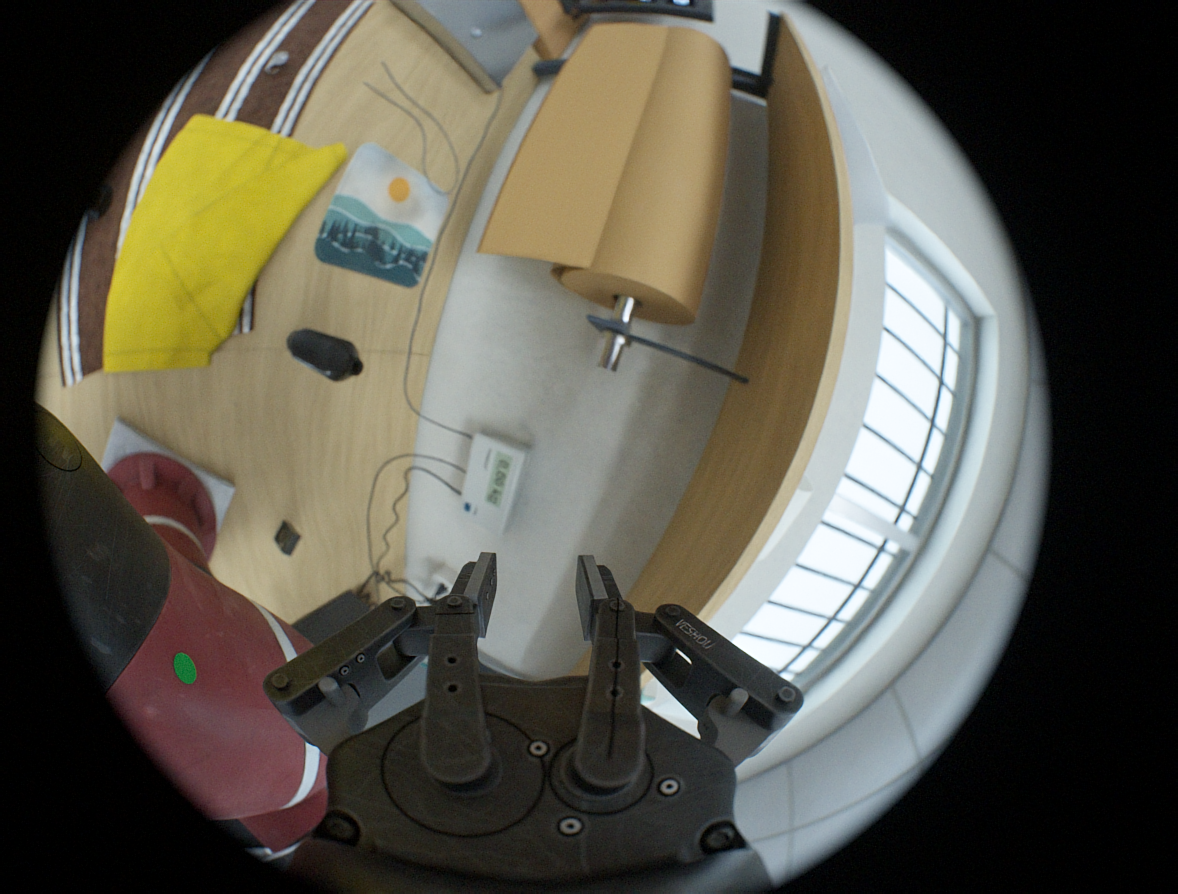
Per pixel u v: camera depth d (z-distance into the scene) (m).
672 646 0.072
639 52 0.135
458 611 0.079
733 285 0.365
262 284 0.212
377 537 0.609
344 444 0.449
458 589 0.098
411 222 0.375
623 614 0.080
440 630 0.069
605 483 0.506
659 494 0.473
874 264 0.223
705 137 0.173
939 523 0.226
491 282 0.518
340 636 0.056
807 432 0.144
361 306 0.378
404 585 0.782
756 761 0.430
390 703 0.691
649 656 0.074
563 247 0.256
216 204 0.094
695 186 0.198
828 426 0.337
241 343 0.217
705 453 0.394
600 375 0.477
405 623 0.071
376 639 0.059
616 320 0.313
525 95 0.364
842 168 0.072
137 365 0.079
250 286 0.189
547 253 0.264
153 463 0.113
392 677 0.062
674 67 0.130
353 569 0.549
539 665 0.659
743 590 0.433
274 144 0.107
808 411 0.144
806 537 0.373
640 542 0.499
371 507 0.564
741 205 0.320
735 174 0.303
